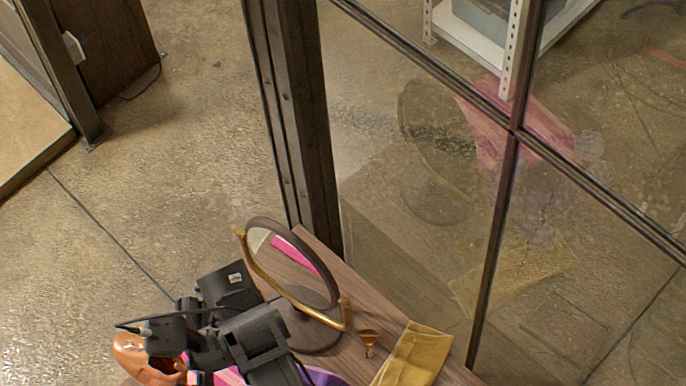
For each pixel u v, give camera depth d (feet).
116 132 9.248
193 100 9.403
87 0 8.283
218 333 3.675
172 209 8.785
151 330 3.575
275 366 3.303
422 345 4.977
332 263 5.252
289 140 4.751
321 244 5.313
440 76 3.351
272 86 4.425
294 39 4.006
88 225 8.731
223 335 3.334
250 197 8.818
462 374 4.899
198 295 3.965
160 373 3.949
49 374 7.991
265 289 5.187
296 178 5.072
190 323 3.938
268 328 3.346
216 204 8.794
